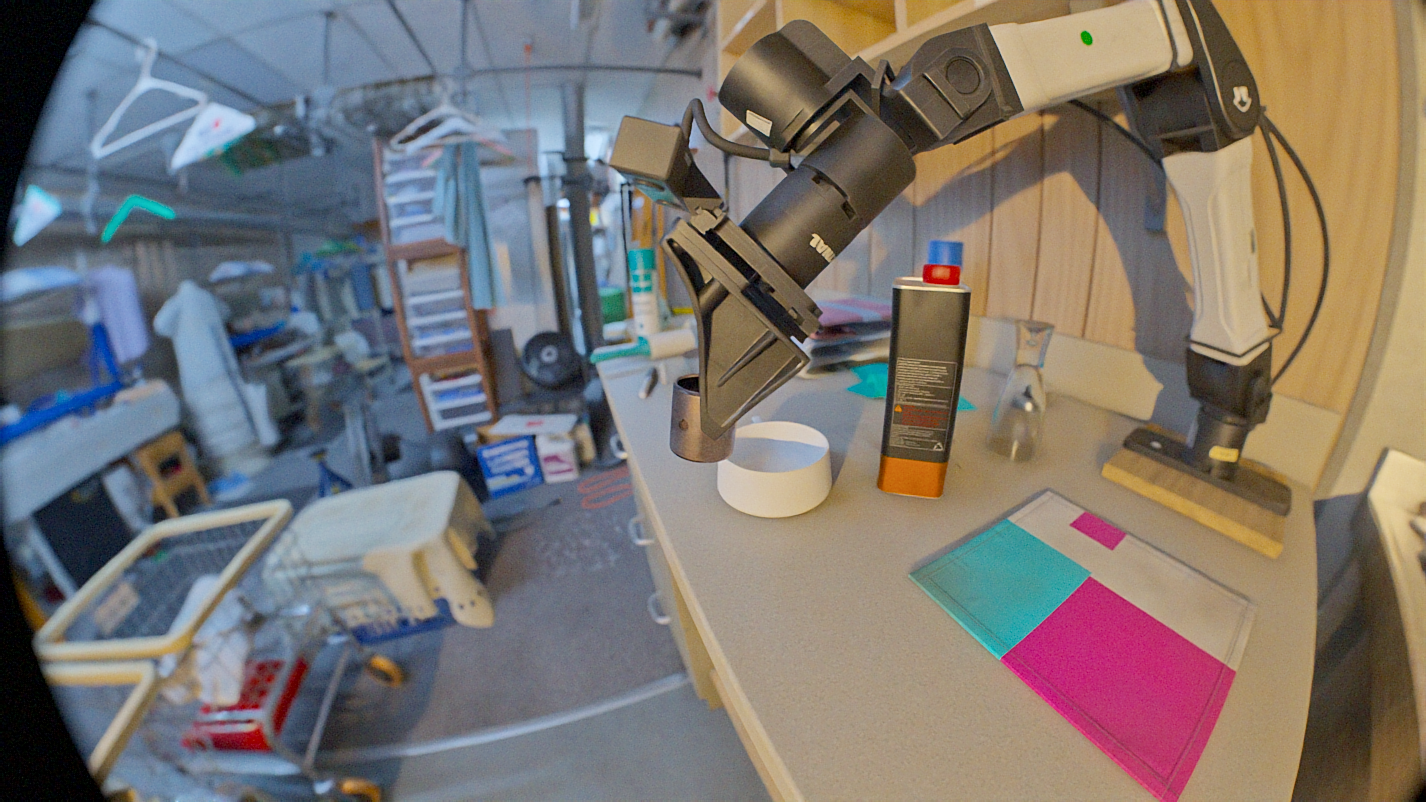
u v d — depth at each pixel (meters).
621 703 0.890
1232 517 0.231
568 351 2.143
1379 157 0.131
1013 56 0.168
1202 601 0.180
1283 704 0.097
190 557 0.948
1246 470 0.274
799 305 0.212
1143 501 0.302
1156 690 0.139
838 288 1.135
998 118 0.182
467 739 0.713
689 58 1.827
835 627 0.229
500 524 1.610
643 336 0.942
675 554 0.298
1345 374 0.215
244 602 0.502
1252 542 0.208
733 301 0.215
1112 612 0.197
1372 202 0.153
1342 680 0.131
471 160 1.346
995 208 0.645
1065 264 0.552
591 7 1.179
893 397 0.334
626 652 1.053
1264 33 0.191
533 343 2.161
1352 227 0.181
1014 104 0.178
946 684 0.182
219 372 1.542
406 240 1.574
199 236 1.830
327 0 0.777
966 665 0.191
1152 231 0.413
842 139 0.201
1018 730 0.147
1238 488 0.253
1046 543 0.271
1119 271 0.473
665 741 0.798
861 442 0.466
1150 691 0.140
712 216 0.189
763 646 0.218
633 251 0.874
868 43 0.634
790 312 0.237
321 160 2.240
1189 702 0.125
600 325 3.020
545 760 0.710
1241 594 0.175
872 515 0.336
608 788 0.669
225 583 0.362
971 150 0.653
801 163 0.216
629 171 0.164
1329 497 0.233
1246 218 0.194
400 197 1.519
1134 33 0.157
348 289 4.162
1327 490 0.236
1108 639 0.180
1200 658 0.145
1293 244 0.249
